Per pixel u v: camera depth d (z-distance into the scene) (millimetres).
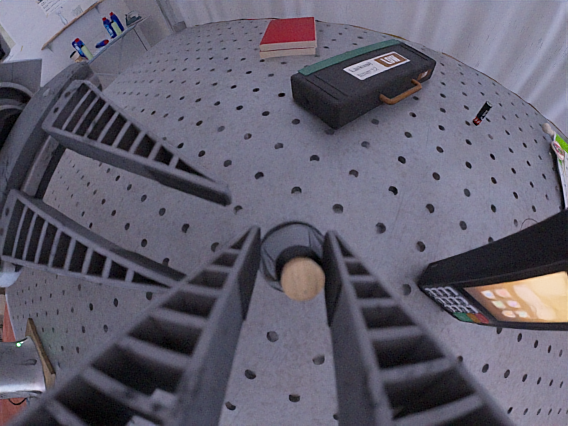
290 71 326
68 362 176
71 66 63
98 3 738
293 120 279
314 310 189
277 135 269
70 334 195
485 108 208
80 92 67
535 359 108
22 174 53
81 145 67
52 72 809
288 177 244
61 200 308
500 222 188
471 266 104
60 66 853
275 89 309
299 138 263
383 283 56
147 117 340
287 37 332
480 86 283
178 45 490
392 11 312
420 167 229
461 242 190
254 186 245
